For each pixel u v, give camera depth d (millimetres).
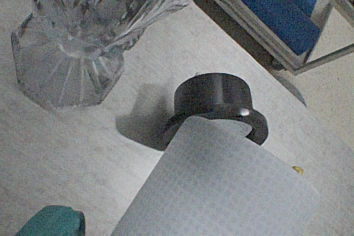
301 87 1684
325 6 1623
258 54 1601
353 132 1789
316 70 1757
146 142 302
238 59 368
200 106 247
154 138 306
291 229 79
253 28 1407
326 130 406
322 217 376
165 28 335
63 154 269
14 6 275
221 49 360
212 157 79
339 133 1740
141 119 304
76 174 270
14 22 273
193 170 80
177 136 93
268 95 377
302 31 1403
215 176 77
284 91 389
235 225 74
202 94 263
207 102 258
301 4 1542
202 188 77
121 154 290
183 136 89
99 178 278
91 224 268
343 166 407
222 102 257
